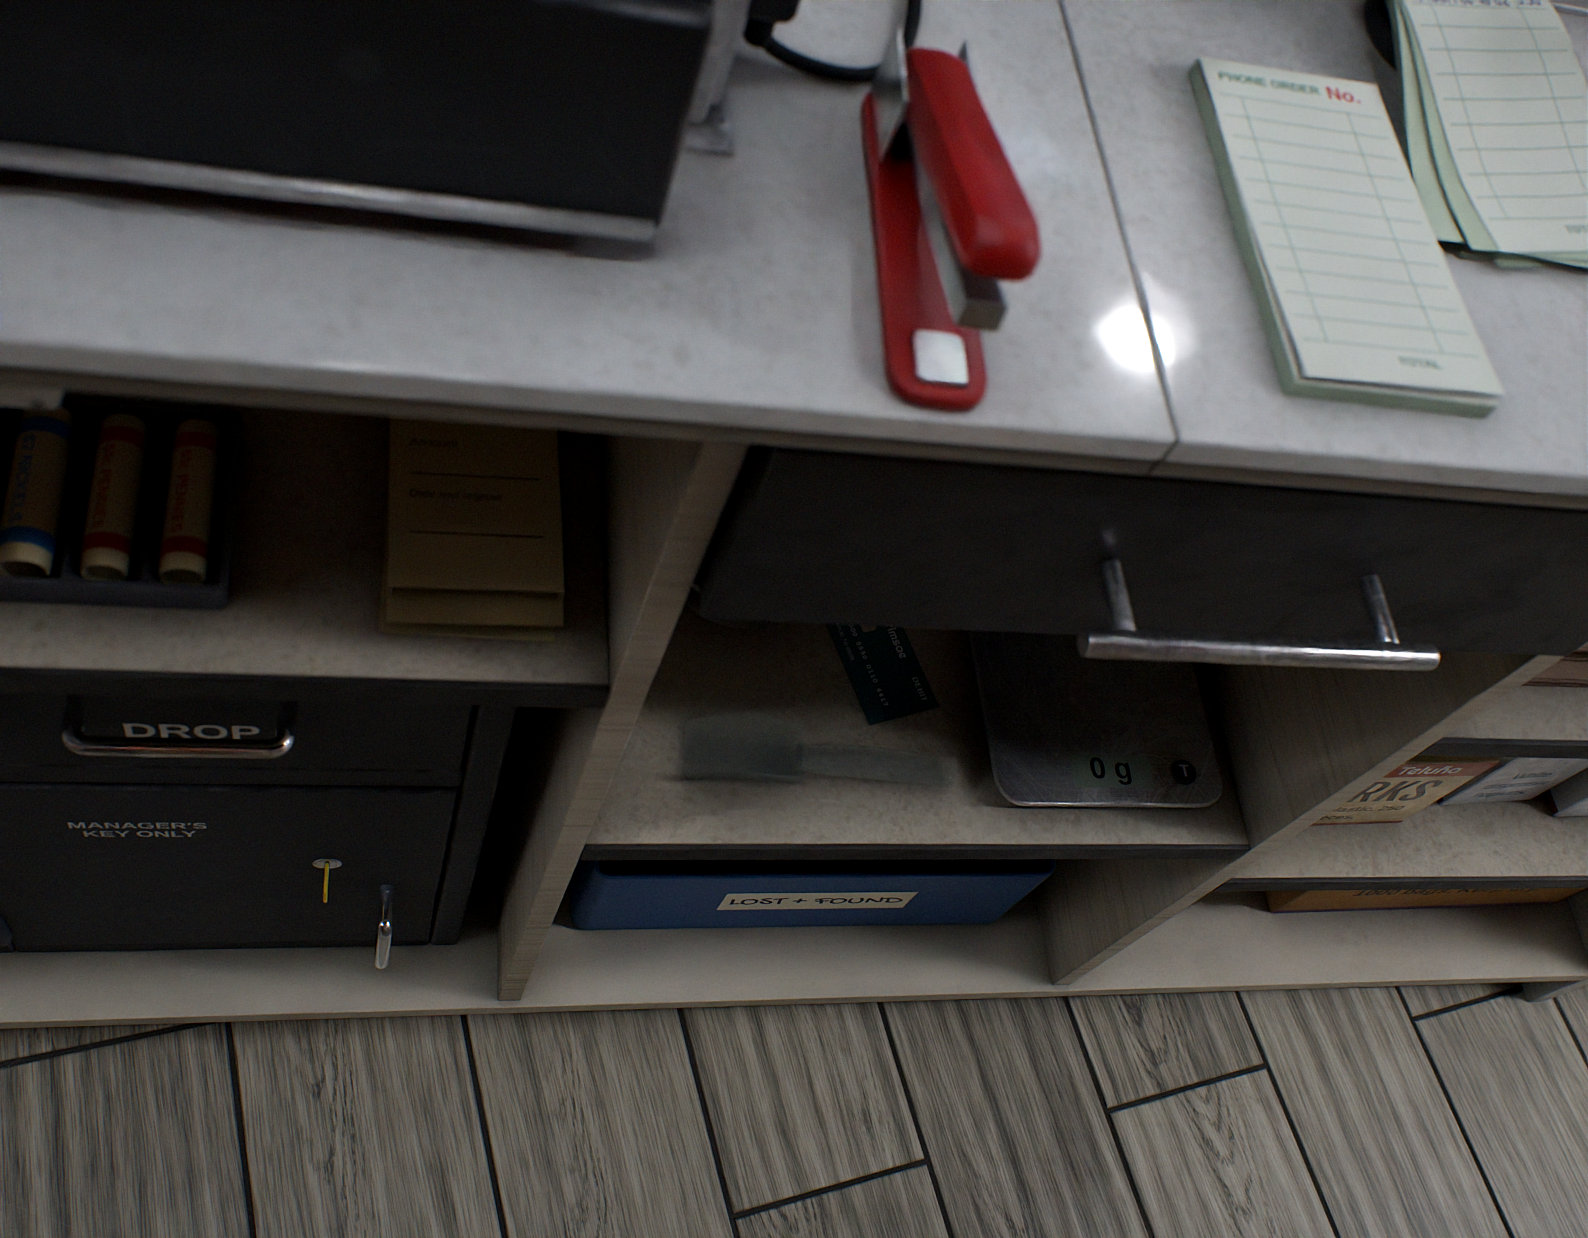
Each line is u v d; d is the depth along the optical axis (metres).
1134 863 1.183
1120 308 0.554
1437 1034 1.510
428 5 0.405
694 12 0.419
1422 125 0.644
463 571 0.705
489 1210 1.193
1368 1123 1.440
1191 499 0.590
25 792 0.851
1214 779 1.028
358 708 0.800
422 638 0.703
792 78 0.568
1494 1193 1.440
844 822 0.956
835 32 0.589
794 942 1.267
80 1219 1.115
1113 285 0.560
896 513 0.577
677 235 0.512
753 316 0.503
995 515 0.586
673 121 0.449
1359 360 0.559
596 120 0.446
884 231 0.531
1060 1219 1.313
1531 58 0.671
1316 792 0.963
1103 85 0.618
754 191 0.533
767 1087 1.301
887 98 0.545
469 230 0.489
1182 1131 1.384
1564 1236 1.437
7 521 0.652
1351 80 0.669
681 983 1.223
